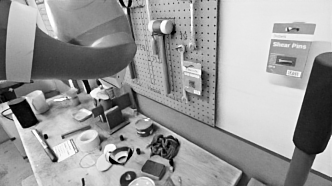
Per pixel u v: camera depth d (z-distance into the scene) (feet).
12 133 5.920
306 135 0.626
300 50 1.380
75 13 0.890
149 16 2.443
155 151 2.907
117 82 1.640
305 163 0.703
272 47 1.509
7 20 0.644
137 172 2.689
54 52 0.765
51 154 3.078
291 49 1.419
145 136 3.335
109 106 3.581
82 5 0.892
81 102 4.873
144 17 2.646
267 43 1.684
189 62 2.196
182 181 2.483
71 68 0.849
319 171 1.818
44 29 7.461
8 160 7.334
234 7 1.764
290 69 1.480
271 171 2.235
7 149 7.949
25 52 0.693
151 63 2.979
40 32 0.729
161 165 2.630
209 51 2.084
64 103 4.922
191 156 2.853
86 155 3.105
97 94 3.372
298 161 0.719
